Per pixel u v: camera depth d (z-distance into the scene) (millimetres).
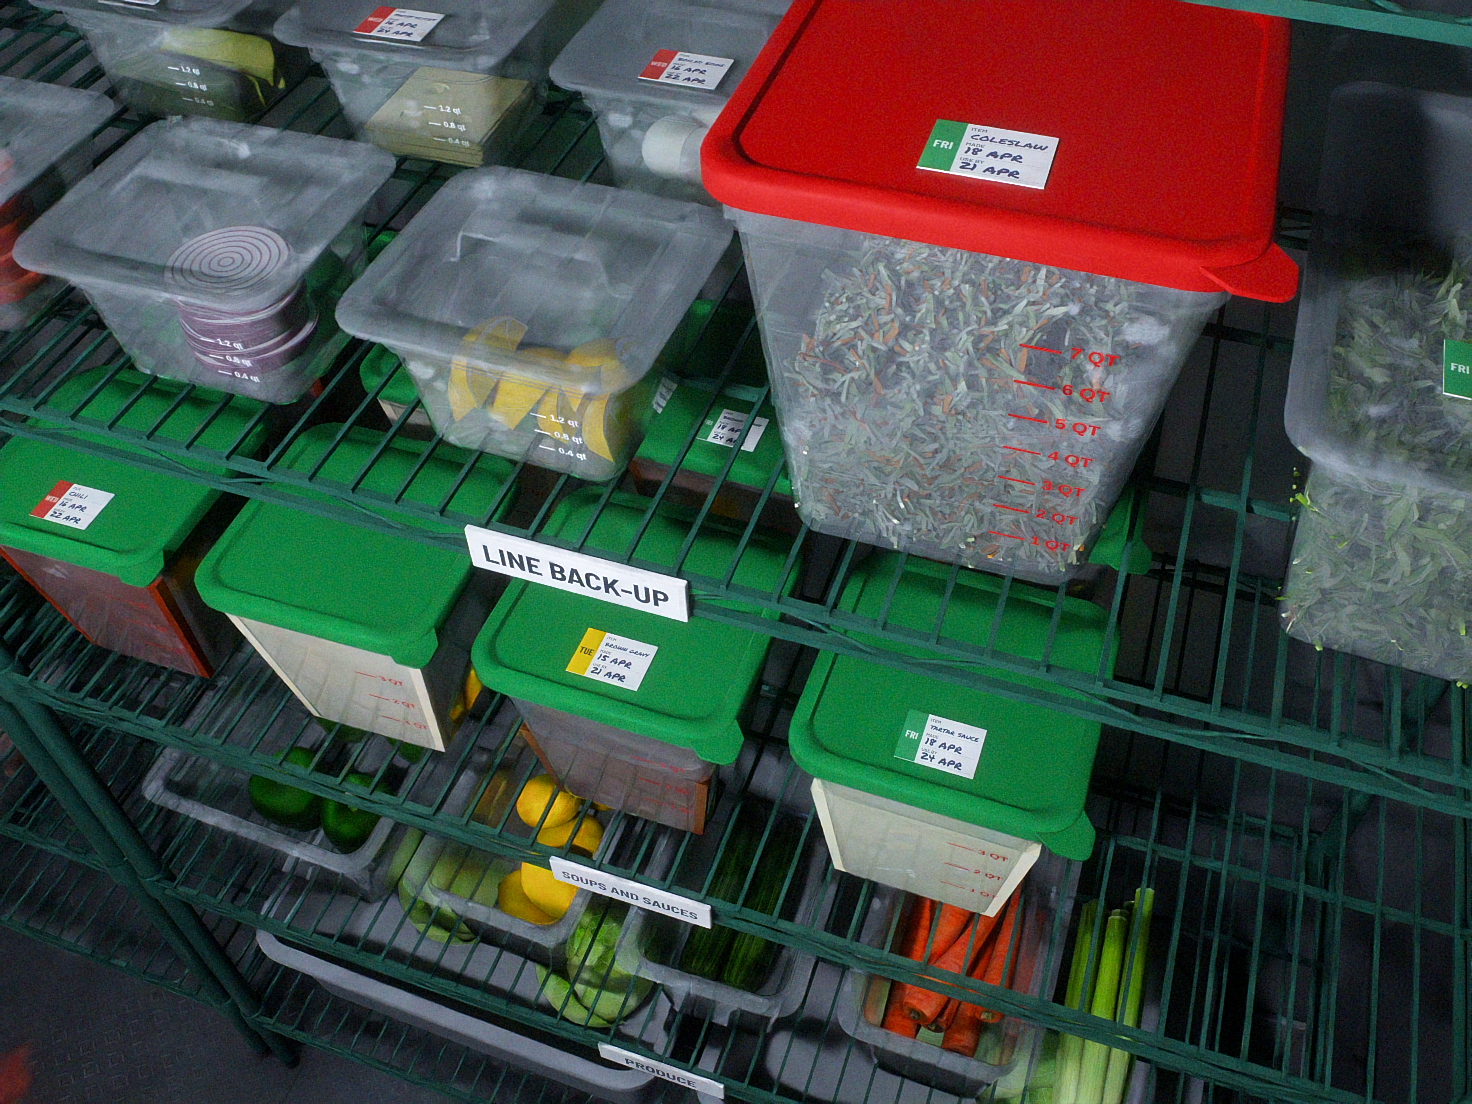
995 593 919
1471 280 704
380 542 959
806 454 677
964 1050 1238
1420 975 1383
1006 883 899
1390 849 1423
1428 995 1344
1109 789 1514
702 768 933
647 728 850
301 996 1890
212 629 1087
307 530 968
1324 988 1303
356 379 1192
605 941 1591
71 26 1198
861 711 855
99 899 1994
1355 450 605
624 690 869
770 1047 1638
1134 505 725
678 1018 1292
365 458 1018
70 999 1888
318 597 926
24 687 1143
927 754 831
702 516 724
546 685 869
